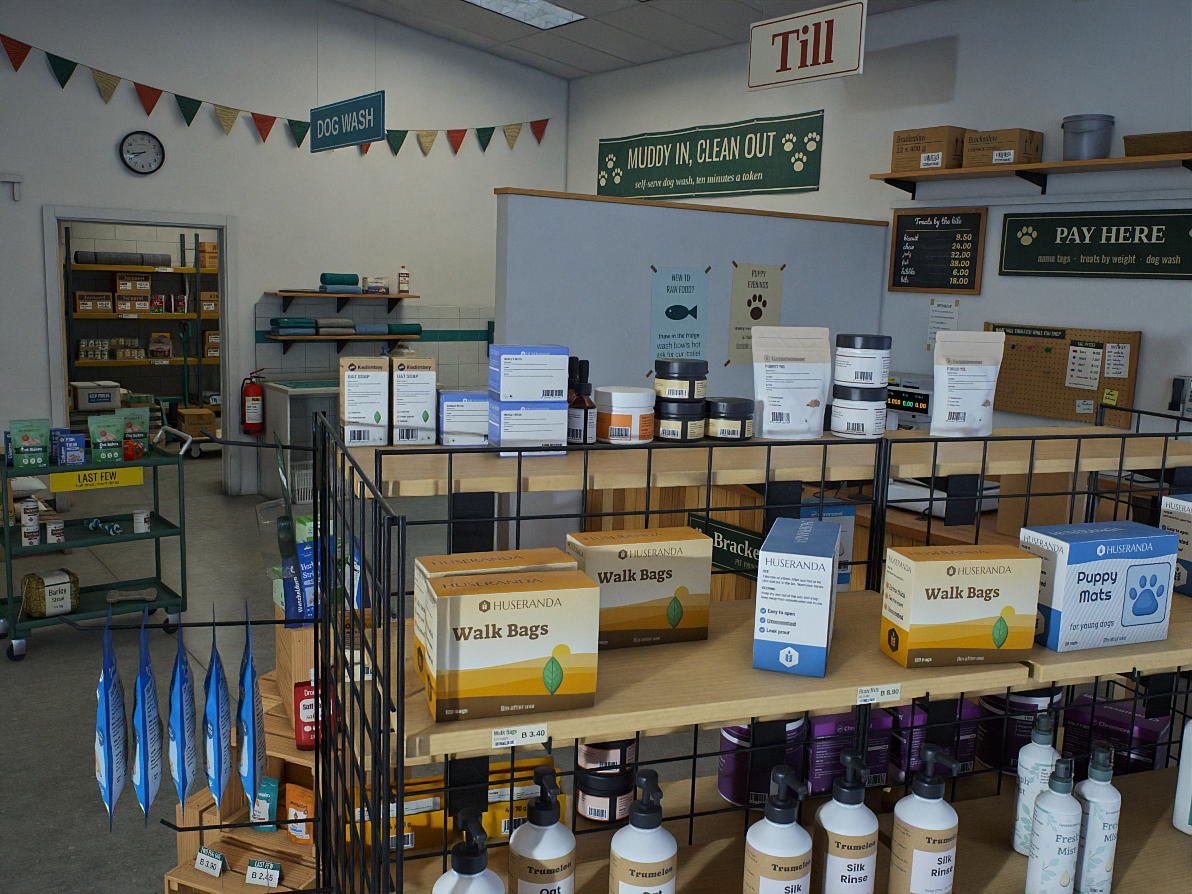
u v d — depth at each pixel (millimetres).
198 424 9939
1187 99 5443
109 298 11733
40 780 3749
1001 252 6316
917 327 6851
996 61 6284
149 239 12413
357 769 1111
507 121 9395
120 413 5223
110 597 5190
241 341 8289
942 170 6257
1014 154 5922
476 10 8066
